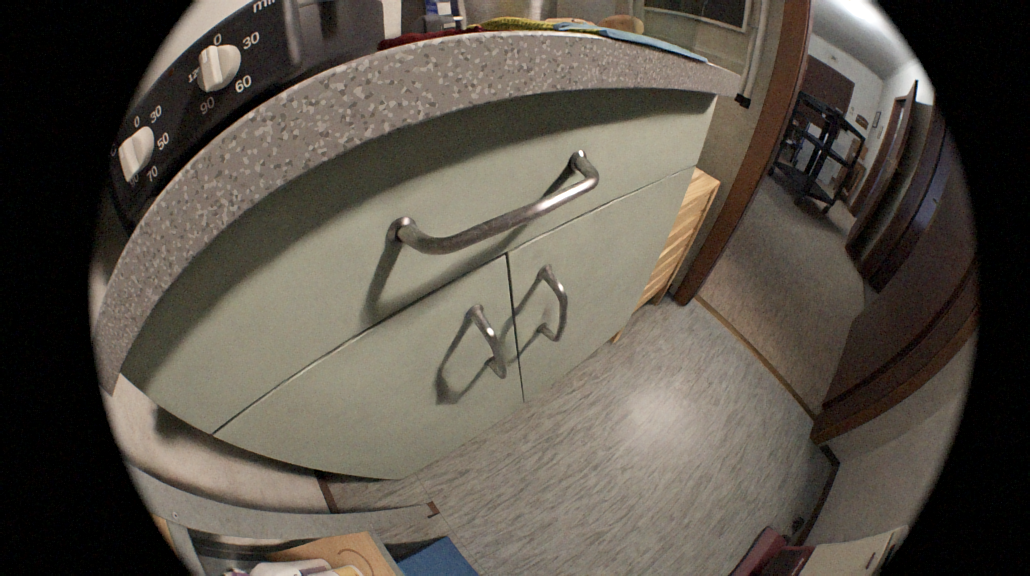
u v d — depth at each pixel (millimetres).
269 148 65
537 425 786
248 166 62
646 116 242
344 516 258
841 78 1422
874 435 324
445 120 138
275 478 383
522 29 162
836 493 368
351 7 103
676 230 631
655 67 161
